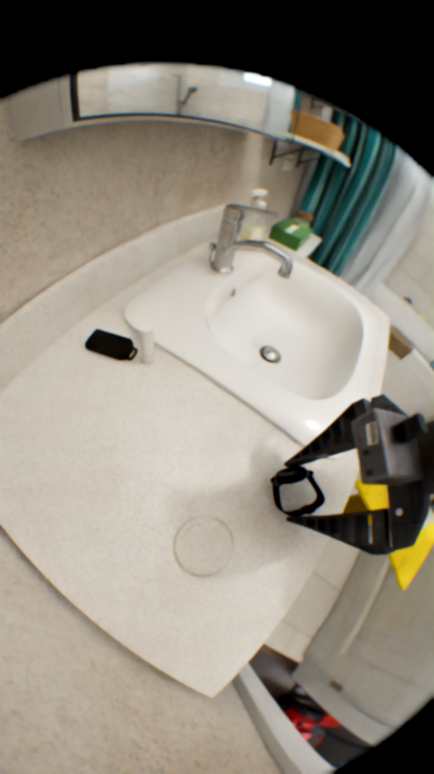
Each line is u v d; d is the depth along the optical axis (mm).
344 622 751
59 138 125
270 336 546
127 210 294
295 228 637
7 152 103
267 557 253
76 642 183
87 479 284
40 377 334
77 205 229
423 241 636
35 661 124
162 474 287
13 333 280
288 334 544
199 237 450
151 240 356
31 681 102
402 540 116
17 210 177
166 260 431
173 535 263
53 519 266
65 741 64
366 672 430
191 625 226
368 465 107
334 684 527
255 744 115
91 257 320
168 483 284
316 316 510
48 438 301
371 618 631
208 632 223
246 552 256
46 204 198
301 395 452
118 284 381
